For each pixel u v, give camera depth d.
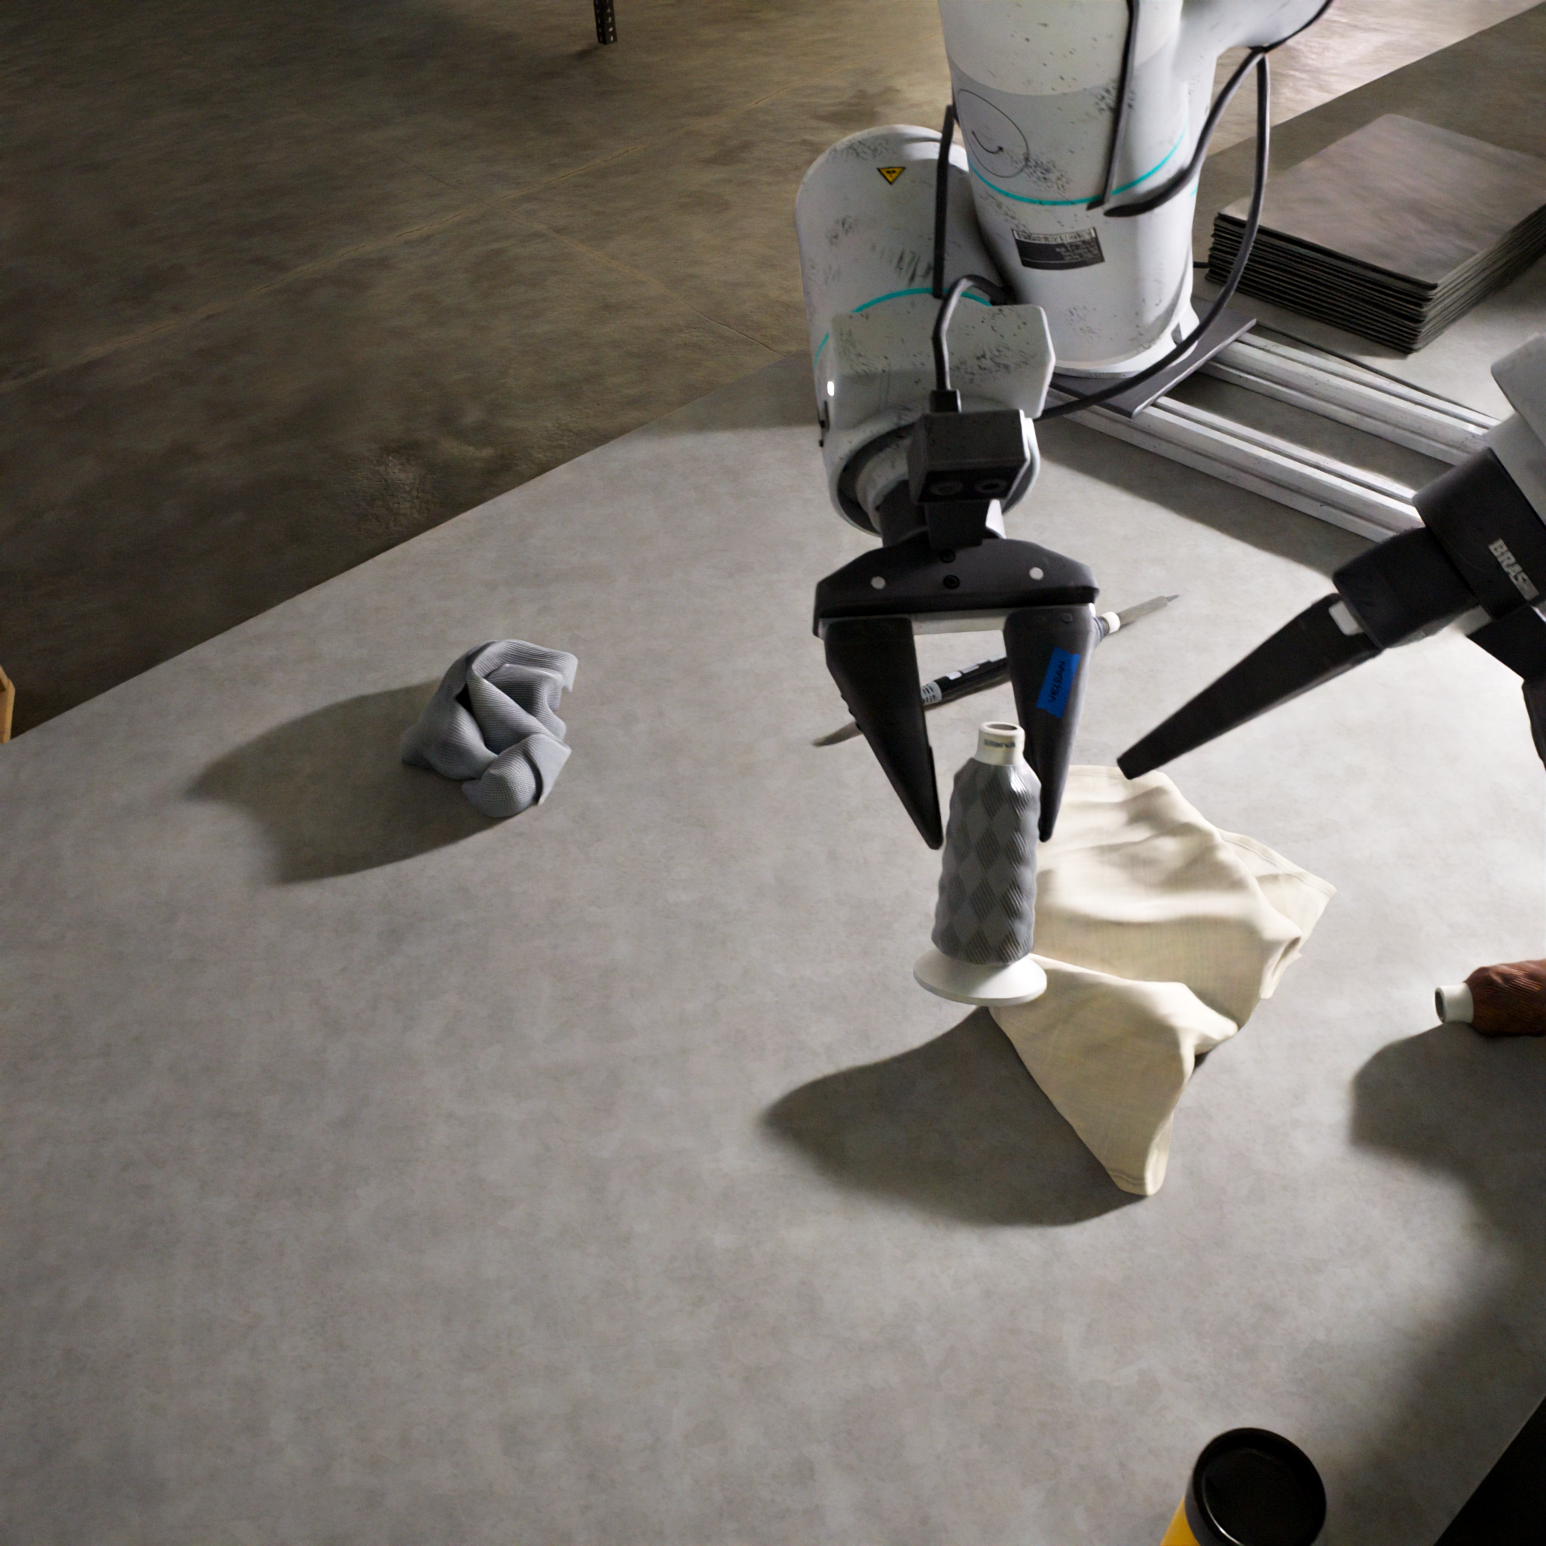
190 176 3.593
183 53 4.290
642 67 3.973
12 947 0.788
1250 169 1.431
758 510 1.047
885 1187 0.664
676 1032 0.730
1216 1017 0.689
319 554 2.405
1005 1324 0.615
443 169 3.530
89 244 3.338
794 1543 0.556
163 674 0.948
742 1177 0.671
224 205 3.450
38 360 2.944
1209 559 0.983
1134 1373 0.597
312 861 0.824
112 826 0.851
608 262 3.118
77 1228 0.665
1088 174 0.616
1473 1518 1.275
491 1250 0.650
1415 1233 0.634
